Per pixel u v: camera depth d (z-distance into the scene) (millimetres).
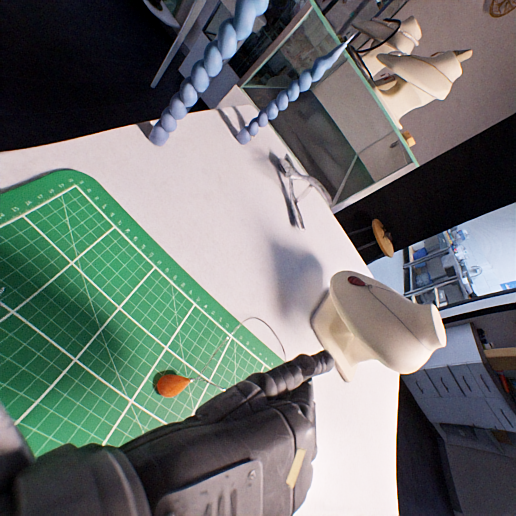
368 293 327
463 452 2584
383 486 326
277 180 441
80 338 160
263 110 362
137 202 238
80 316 165
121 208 220
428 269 4666
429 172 1819
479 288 3461
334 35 411
